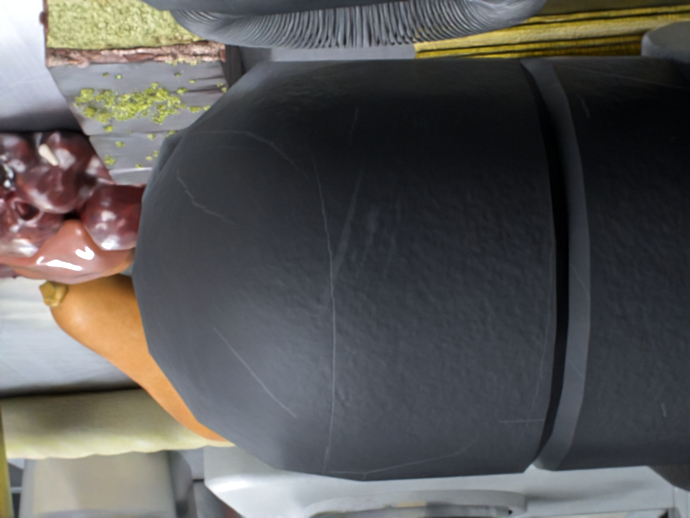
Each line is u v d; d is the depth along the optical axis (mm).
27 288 727
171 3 81
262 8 81
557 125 90
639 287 88
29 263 562
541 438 91
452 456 92
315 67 93
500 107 90
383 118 89
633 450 94
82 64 424
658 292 88
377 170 87
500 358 88
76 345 848
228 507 1369
